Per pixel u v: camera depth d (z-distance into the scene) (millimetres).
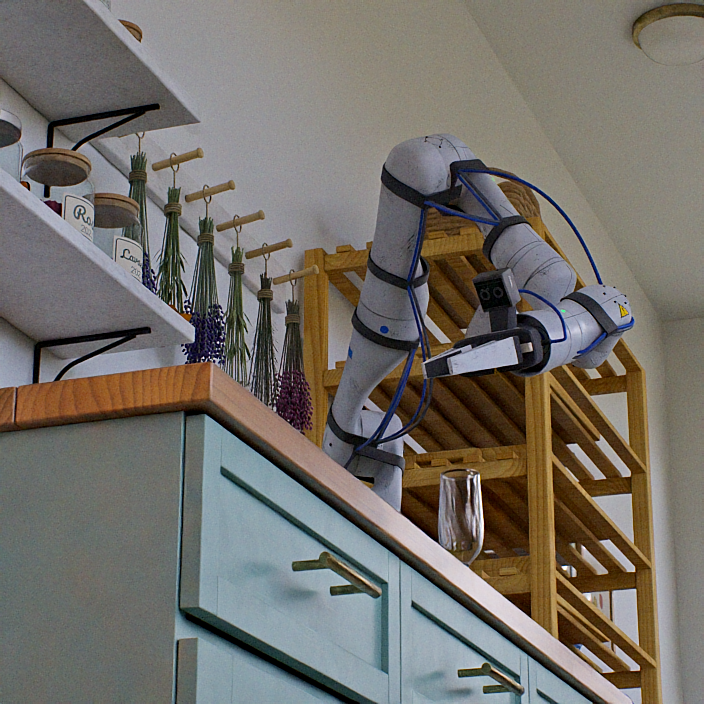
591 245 5862
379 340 2756
